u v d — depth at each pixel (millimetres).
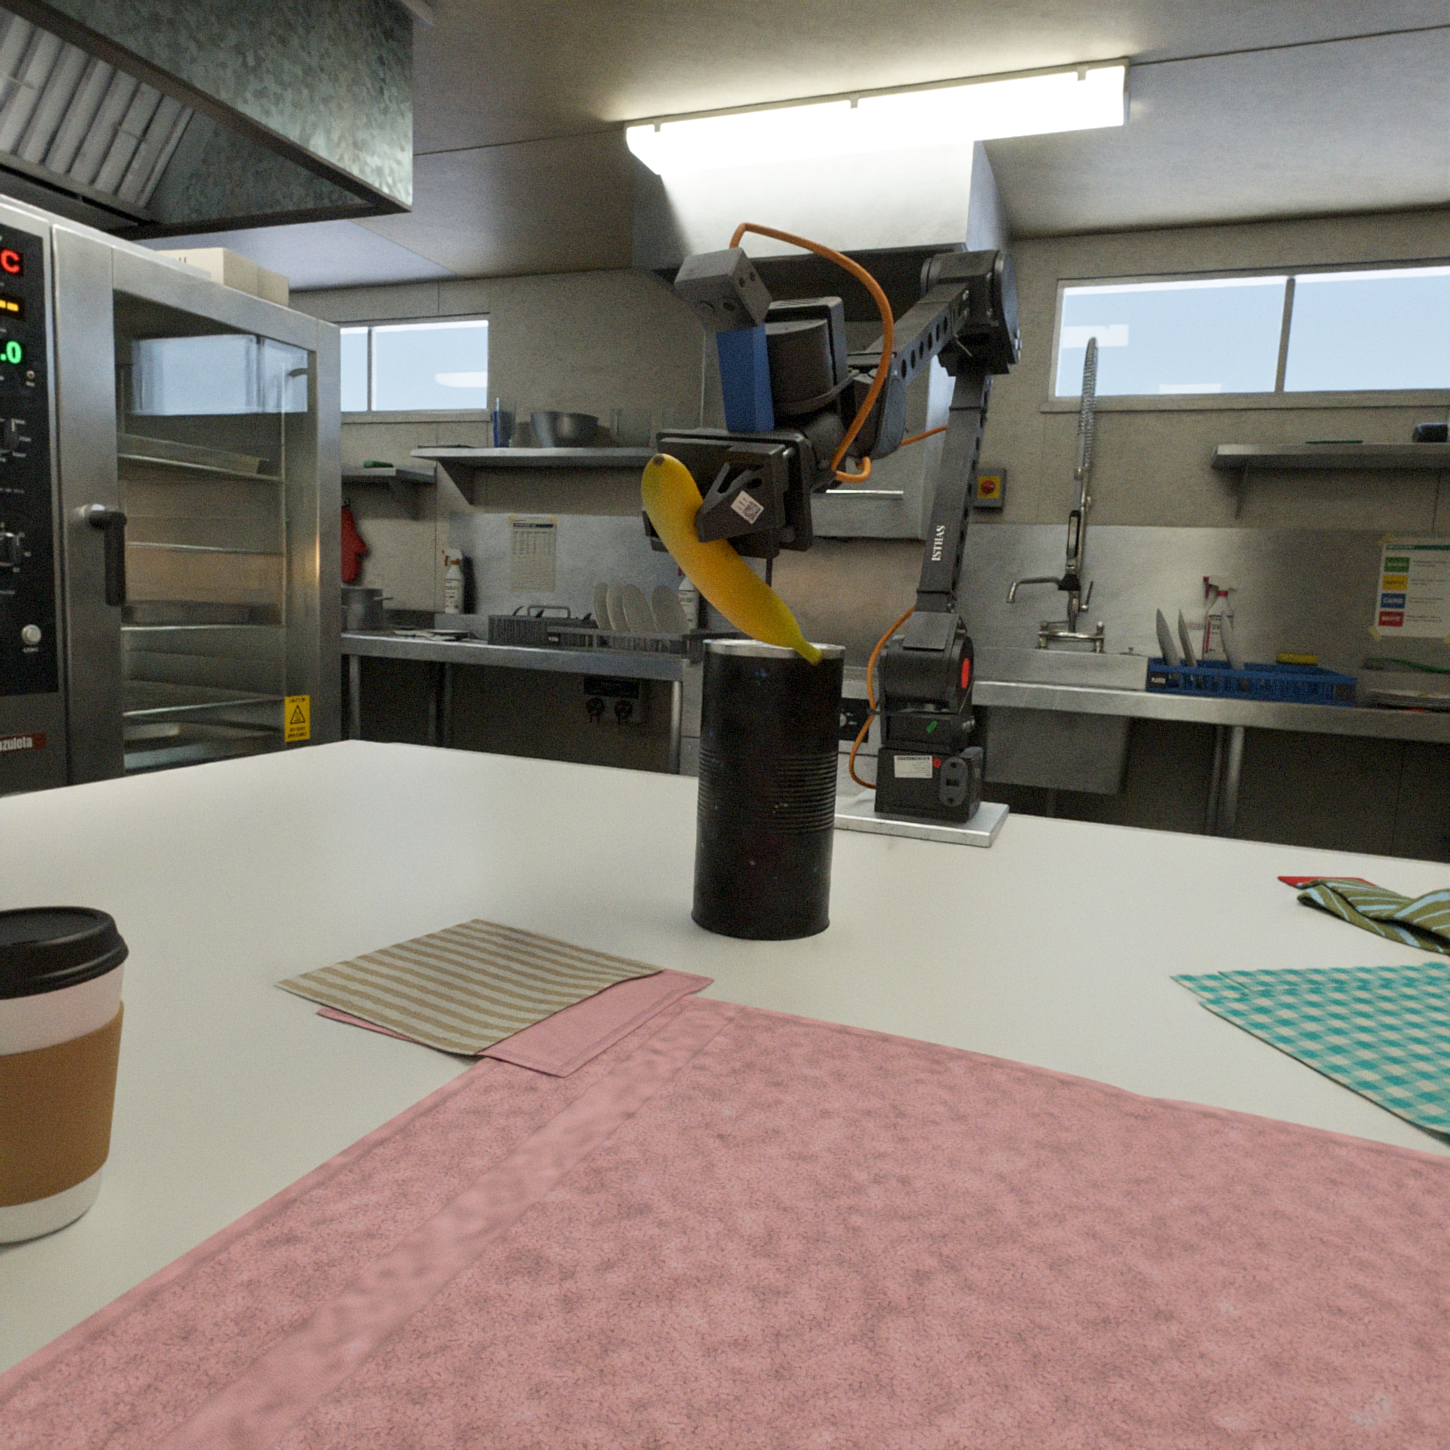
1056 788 3079
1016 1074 521
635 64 2440
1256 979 679
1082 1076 532
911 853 982
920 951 709
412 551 4493
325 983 603
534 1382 306
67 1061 357
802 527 642
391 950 661
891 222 2718
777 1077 506
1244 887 915
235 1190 400
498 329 4235
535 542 4263
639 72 2477
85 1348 311
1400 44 2205
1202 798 3465
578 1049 524
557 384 4165
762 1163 429
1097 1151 451
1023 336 3521
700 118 2664
